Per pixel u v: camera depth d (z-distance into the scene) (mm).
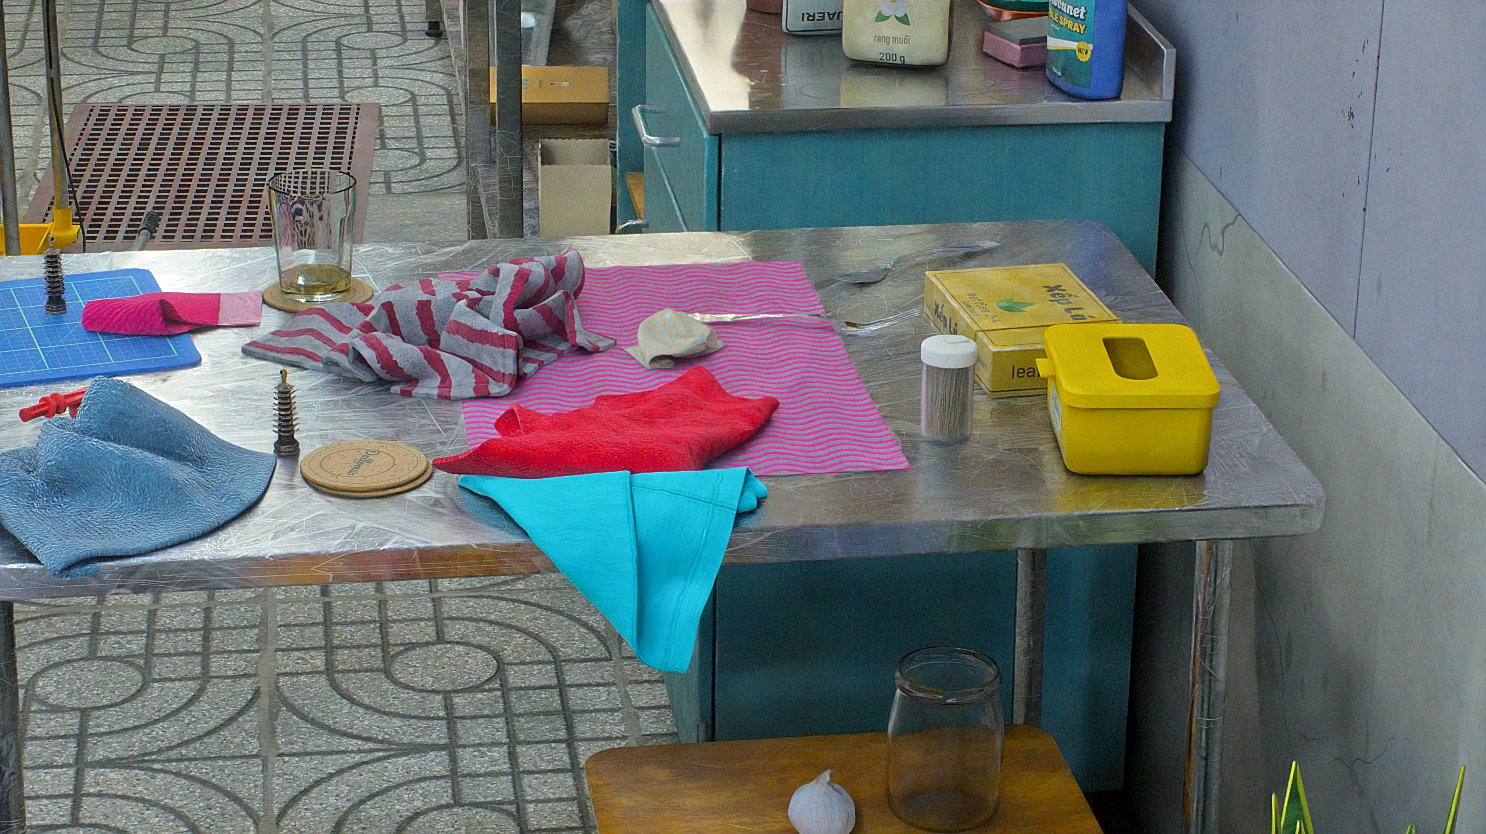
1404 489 2504
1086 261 2790
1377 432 2563
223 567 2190
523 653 3747
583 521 2219
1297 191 2746
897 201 3058
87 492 2247
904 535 2259
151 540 2194
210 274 2726
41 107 5828
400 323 2540
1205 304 3041
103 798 3406
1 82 4233
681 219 3220
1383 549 2559
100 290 2676
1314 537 2735
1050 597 3234
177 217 5221
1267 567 2874
